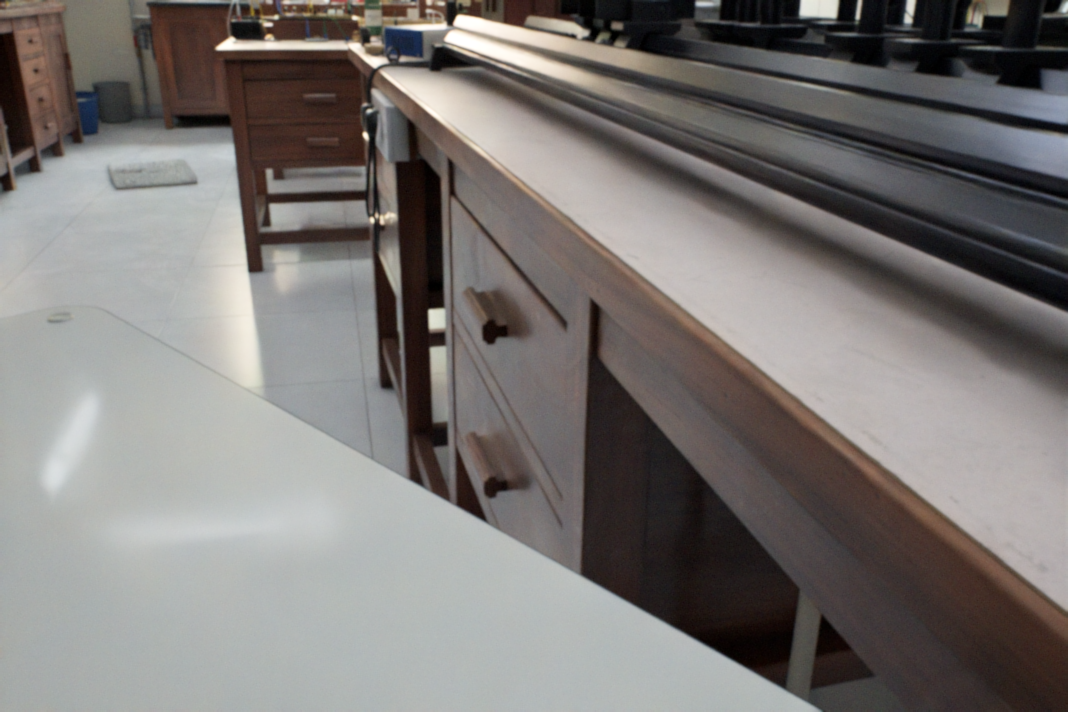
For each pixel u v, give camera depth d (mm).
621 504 721
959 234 407
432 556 261
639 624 235
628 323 506
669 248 549
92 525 274
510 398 939
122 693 210
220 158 5623
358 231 3498
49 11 5456
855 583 369
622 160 818
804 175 524
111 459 312
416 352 1865
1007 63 704
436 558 260
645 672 218
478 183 866
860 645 369
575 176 748
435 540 269
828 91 541
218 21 6468
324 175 5179
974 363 387
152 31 6400
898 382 368
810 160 525
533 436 857
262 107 3253
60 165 5352
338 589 247
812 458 333
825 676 863
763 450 368
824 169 509
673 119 696
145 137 6318
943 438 322
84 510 282
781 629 873
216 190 4780
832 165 506
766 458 367
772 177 554
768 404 361
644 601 816
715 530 807
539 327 801
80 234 3936
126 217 4222
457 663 220
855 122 506
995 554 257
